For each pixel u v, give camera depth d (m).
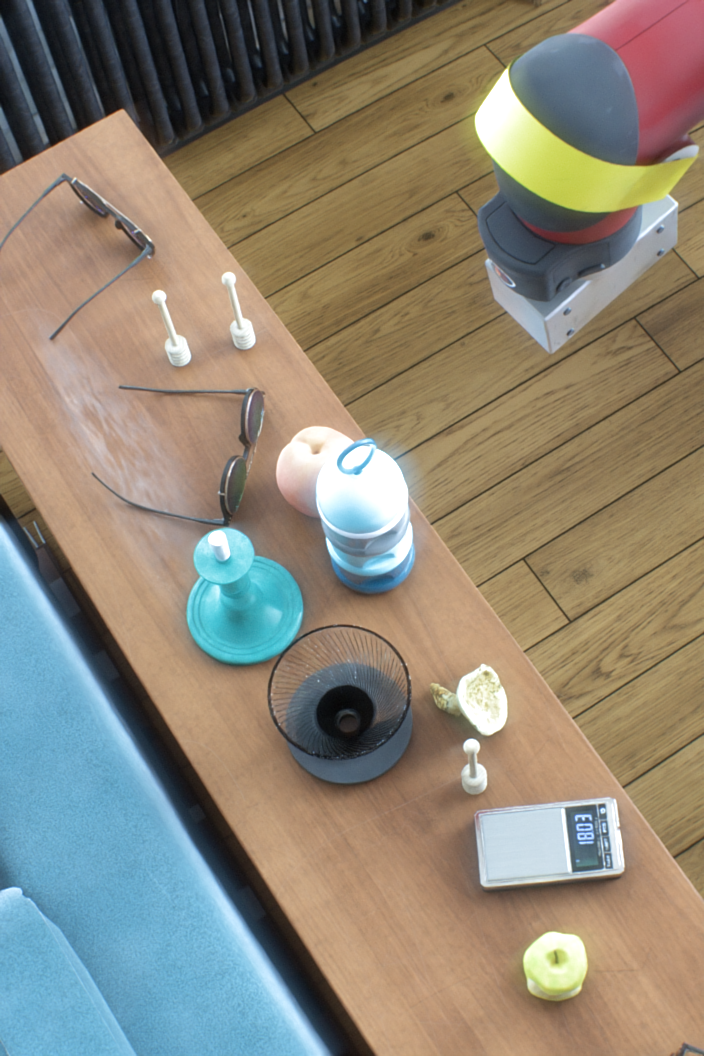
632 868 1.299
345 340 2.370
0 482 2.321
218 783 1.358
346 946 1.292
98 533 1.465
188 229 1.597
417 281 2.403
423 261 2.417
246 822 1.342
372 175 2.491
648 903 1.286
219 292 1.562
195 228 1.597
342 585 1.424
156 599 1.433
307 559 1.437
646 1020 1.247
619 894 1.291
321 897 1.311
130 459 1.494
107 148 1.650
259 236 2.461
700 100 0.880
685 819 2.036
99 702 1.357
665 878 1.293
